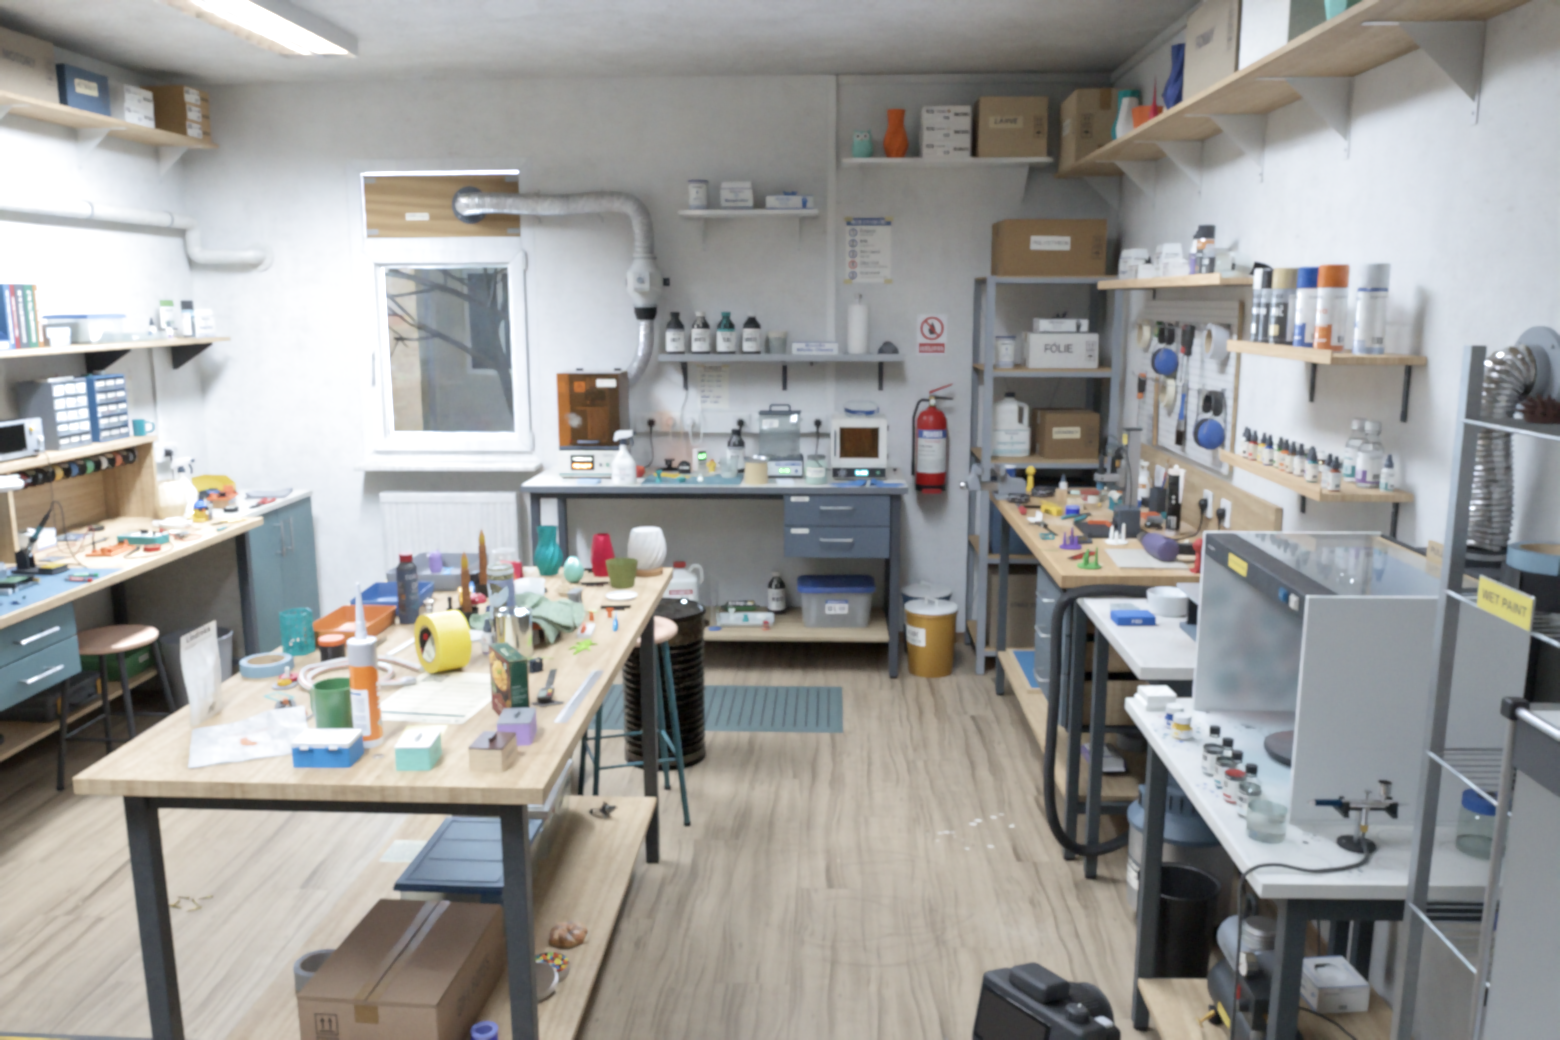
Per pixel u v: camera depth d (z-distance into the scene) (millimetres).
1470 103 2342
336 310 5695
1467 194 2355
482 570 3128
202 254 5570
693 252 5569
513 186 5570
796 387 5665
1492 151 2263
